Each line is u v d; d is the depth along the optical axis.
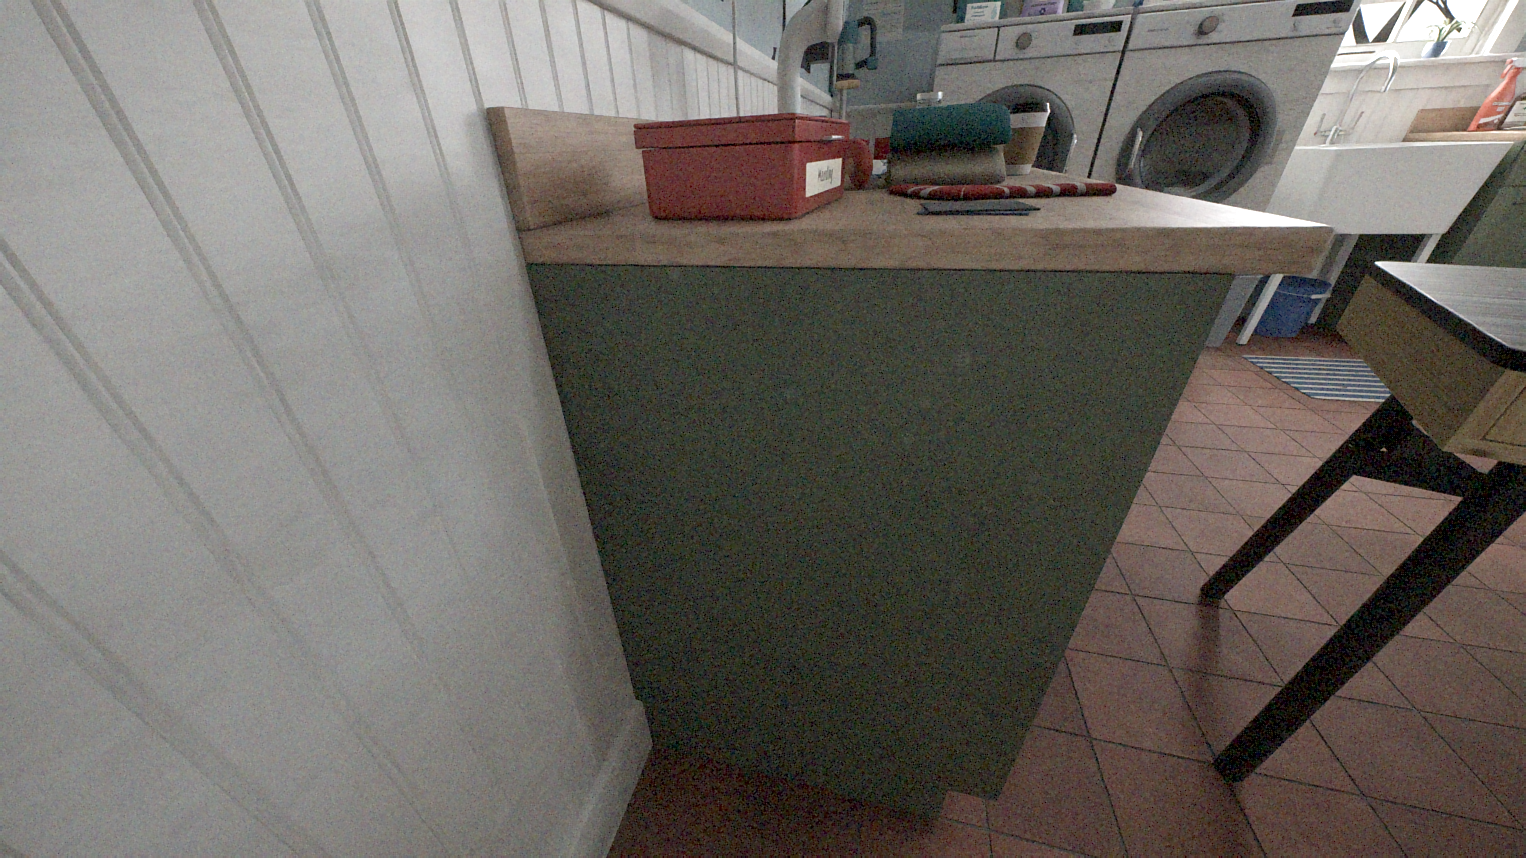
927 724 0.711
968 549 0.541
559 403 0.590
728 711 0.828
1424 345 0.643
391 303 0.376
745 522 0.605
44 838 0.236
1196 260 0.362
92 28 0.226
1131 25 1.922
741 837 0.821
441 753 0.468
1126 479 0.457
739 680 0.775
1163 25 1.882
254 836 0.323
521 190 0.466
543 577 0.593
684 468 0.586
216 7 0.265
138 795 0.267
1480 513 0.608
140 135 0.243
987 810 0.841
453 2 0.400
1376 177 2.121
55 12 0.216
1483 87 2.313
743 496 0.585
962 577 0.562
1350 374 2.224
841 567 0.601
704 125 0.453
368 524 0.376
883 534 0.560
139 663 0.262
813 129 0.475
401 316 0.385
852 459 0.521
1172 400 0.413
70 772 0.242
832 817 0.841
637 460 0.599
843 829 0.825
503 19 0.452
